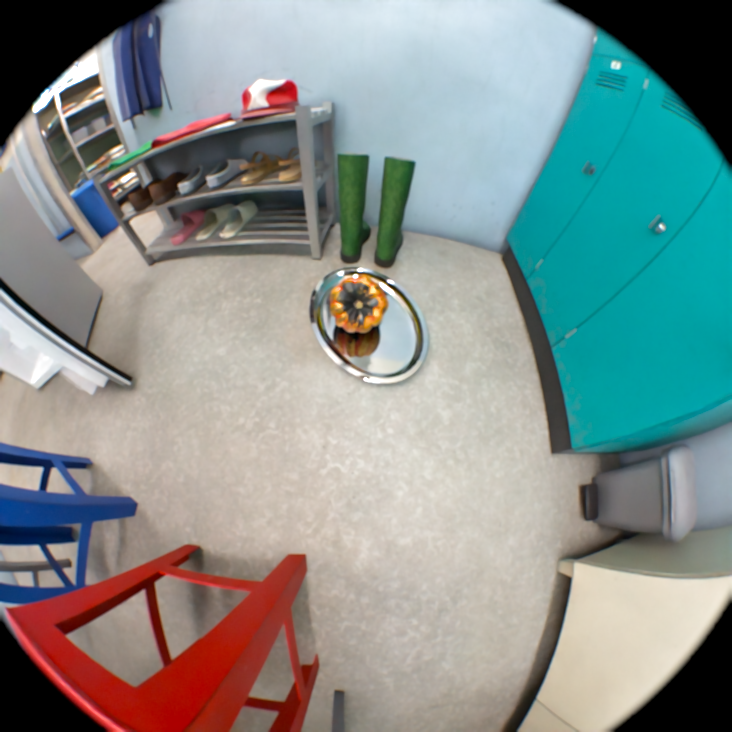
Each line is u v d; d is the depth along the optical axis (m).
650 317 0.220
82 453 0.412
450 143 0.499
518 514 0.441
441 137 0.486
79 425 0.445
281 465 0.473
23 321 0.152
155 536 0.368
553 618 0.306
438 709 0.208
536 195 0.519
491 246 0.844
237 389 0.539
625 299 0.276
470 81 0.284
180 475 0.439
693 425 0.161
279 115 0.314
